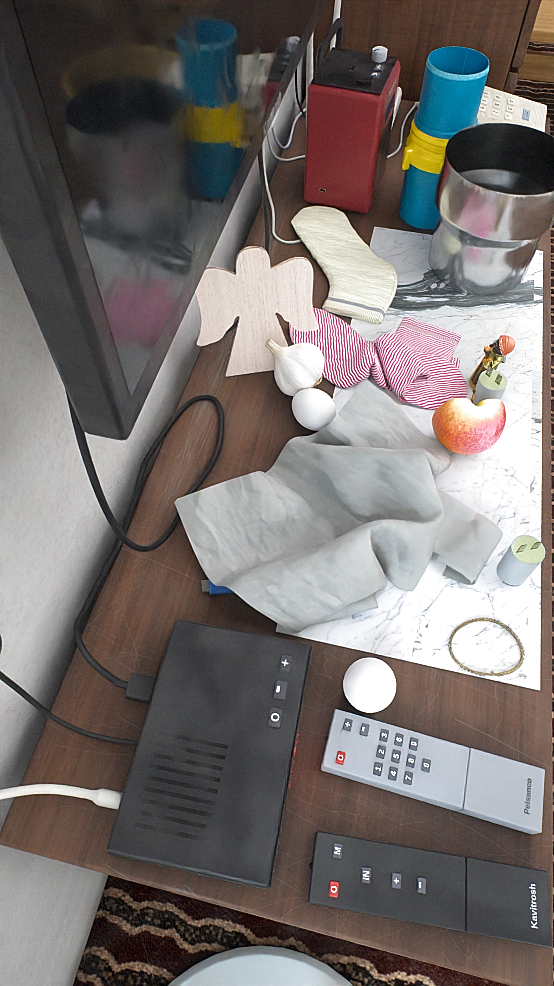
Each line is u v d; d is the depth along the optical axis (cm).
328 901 44.7
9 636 49.6
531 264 85.8
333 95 79.0
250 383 73.8
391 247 87.5
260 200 103.2
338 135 82.8
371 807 49.8
